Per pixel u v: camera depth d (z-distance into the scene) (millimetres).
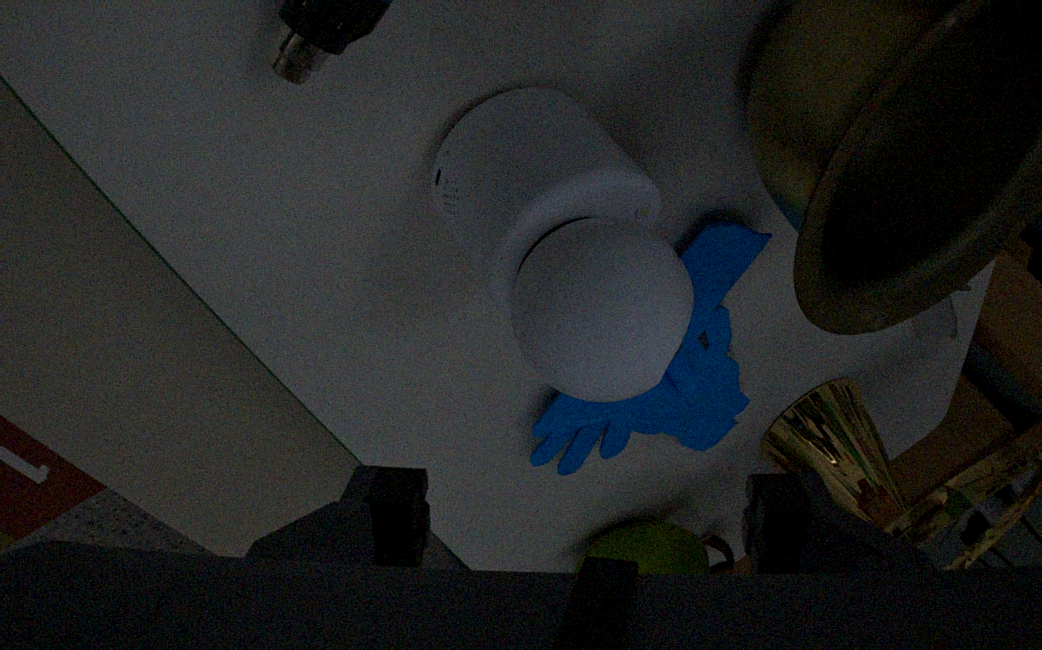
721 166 501
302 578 117
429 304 468
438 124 387
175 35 301
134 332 717
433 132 389
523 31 372
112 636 103
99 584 113
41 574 114
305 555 135
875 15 349
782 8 432
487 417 572
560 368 316
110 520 1449
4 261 608
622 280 304
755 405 757
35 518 1342
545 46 383
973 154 469
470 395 545
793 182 392
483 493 641
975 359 1287
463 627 108
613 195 346
